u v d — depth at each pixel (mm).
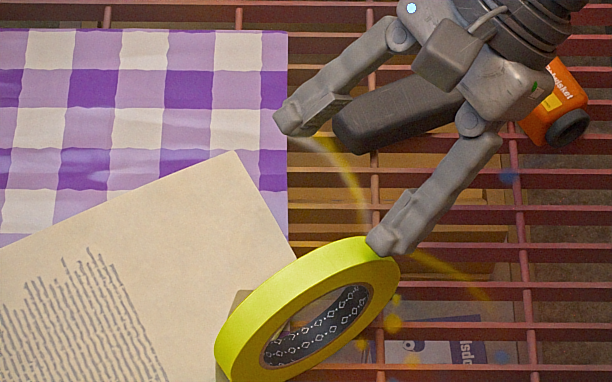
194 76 937
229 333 733
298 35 959
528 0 709
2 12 981
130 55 945
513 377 835
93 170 894
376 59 721
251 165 898
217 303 843
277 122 744
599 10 978
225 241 866
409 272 1512
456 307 1545
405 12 691
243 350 731
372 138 883
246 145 906
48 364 820
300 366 808
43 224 871
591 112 939
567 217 893
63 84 931
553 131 882
